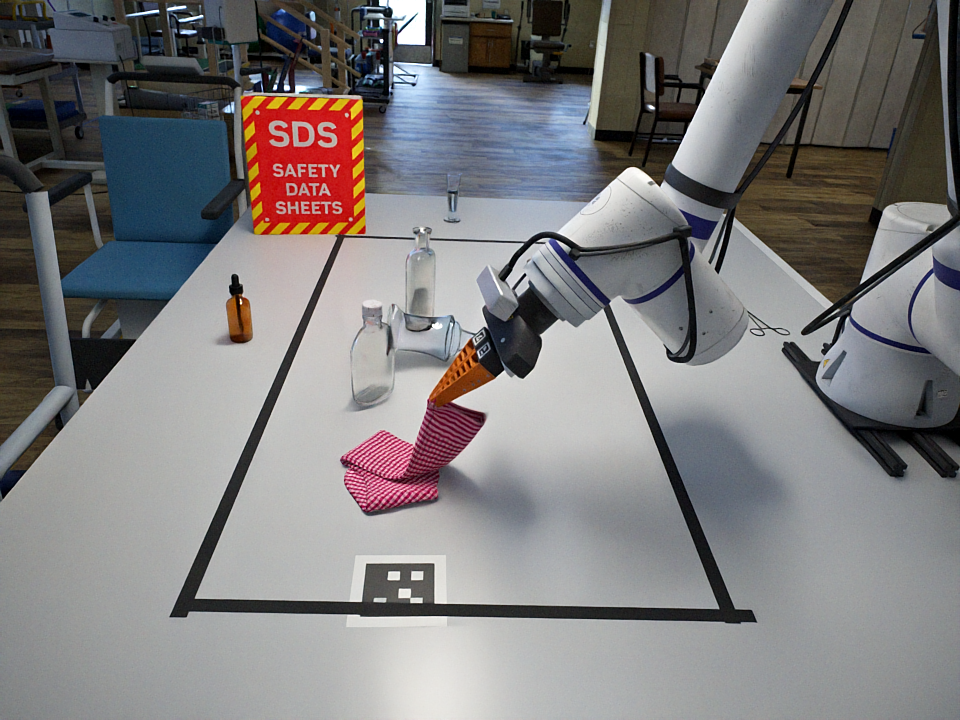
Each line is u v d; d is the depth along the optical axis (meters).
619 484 0.942
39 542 0.795
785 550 0.849
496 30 10.780
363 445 0.963
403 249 1.675
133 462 0.927
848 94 7.086
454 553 0.815
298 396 1.089
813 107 7.160
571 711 0.648
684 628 0.738
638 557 0.825
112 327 2.702
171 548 0.798
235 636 0.699
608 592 0.776
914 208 1.040
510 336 0.809
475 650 0.700
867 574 0.821
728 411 1.118
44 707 0.624
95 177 4.830
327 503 0.878
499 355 0.804
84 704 0.628
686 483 0.952
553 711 0.647
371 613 0.733
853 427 1.051
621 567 0.809
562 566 0.806
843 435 1.075
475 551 0.819
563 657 0.699
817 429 1.086
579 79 11.097
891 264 0.836
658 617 0.748
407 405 1.083
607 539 0.849
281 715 0.629
